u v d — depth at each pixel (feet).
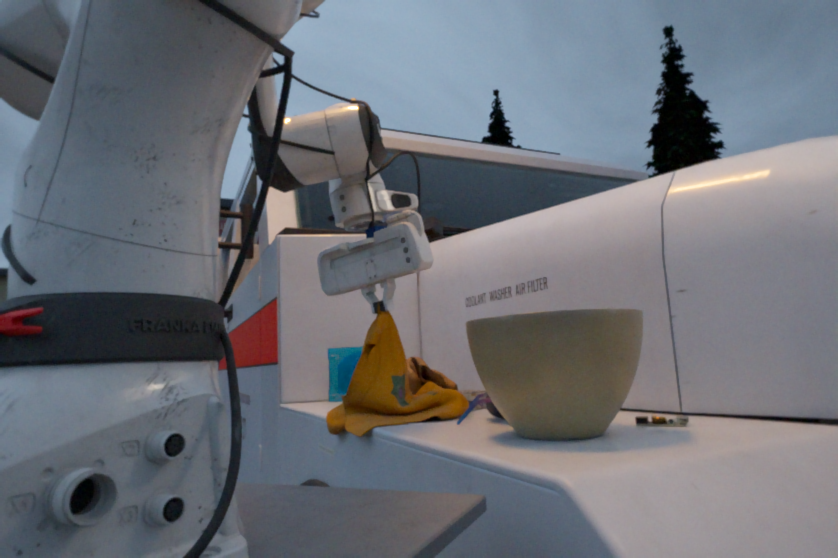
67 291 0.908
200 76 0.999
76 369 0.854
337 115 2.402
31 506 0.734
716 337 2.110
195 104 1.014
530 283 3.148
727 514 1.193
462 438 1.857
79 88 0.936
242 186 8.434
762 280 1.991
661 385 2.294
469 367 3.774
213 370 1.067
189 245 1.030
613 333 1.617
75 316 0.880
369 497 1.333
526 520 1.300
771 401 1.948
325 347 4.391
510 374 1.673
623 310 1.643
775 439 1.532
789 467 1.399
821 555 1.142
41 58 1.101
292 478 3.778
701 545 1.096
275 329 4.497
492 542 1.435
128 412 0.860
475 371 3.699
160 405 0.902
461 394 2.591
